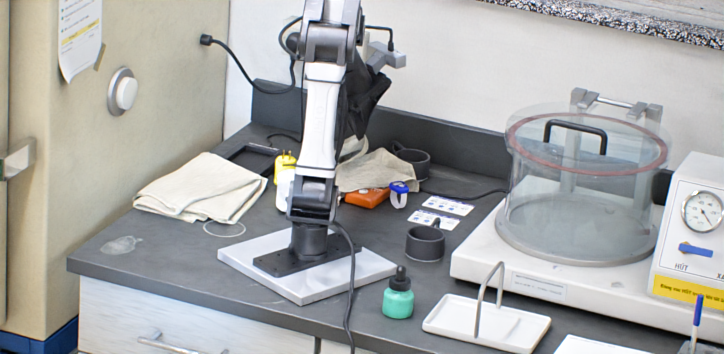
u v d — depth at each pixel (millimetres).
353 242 3766
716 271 3530
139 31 3892
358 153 4099
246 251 3723
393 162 4075
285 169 4009
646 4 3962
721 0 3910
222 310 3607
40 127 3656
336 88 3629
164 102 4059
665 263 3558
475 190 4085
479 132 4126
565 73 4036
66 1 3607
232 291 3618
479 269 3674
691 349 3421
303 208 3681
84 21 3682
